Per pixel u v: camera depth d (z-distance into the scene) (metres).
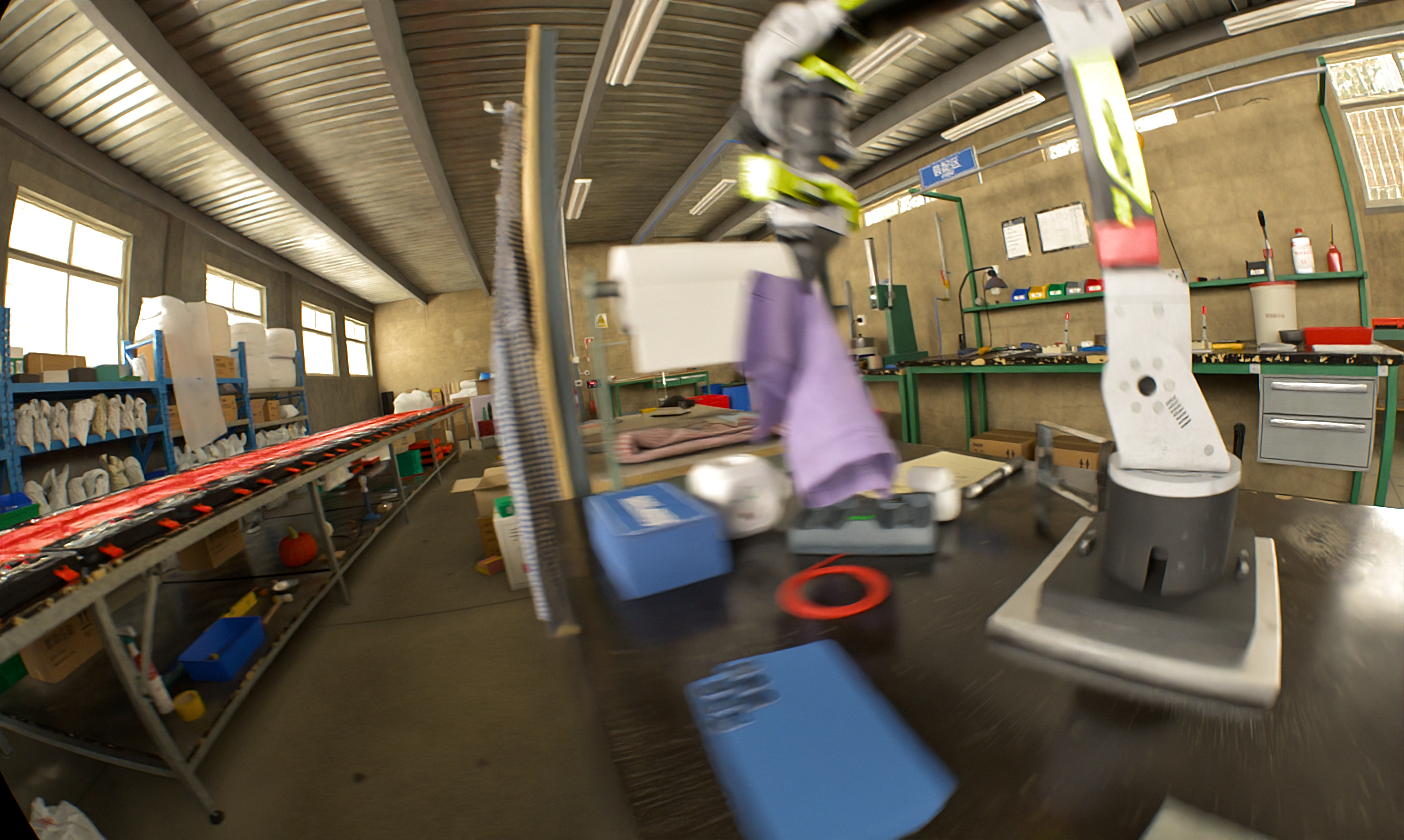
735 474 0.465
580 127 4.291
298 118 2.596
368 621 1.618
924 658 0.237
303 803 0.555
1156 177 1.496
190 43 1.054
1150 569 0.208
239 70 1.623
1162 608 0.170
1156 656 0.153
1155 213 1.557
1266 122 0.872
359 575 2.127
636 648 0.289
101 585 0.290
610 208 7.681
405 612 1.746
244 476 1.206
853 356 3.520
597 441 1.243
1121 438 0.212
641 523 0.391
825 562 0.390
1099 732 0.137
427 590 1.998
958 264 2.822
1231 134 1.059
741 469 0.471
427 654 1.423
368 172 4.123
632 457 0.868
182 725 0.445
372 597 1.865
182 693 0.523
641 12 2.103
